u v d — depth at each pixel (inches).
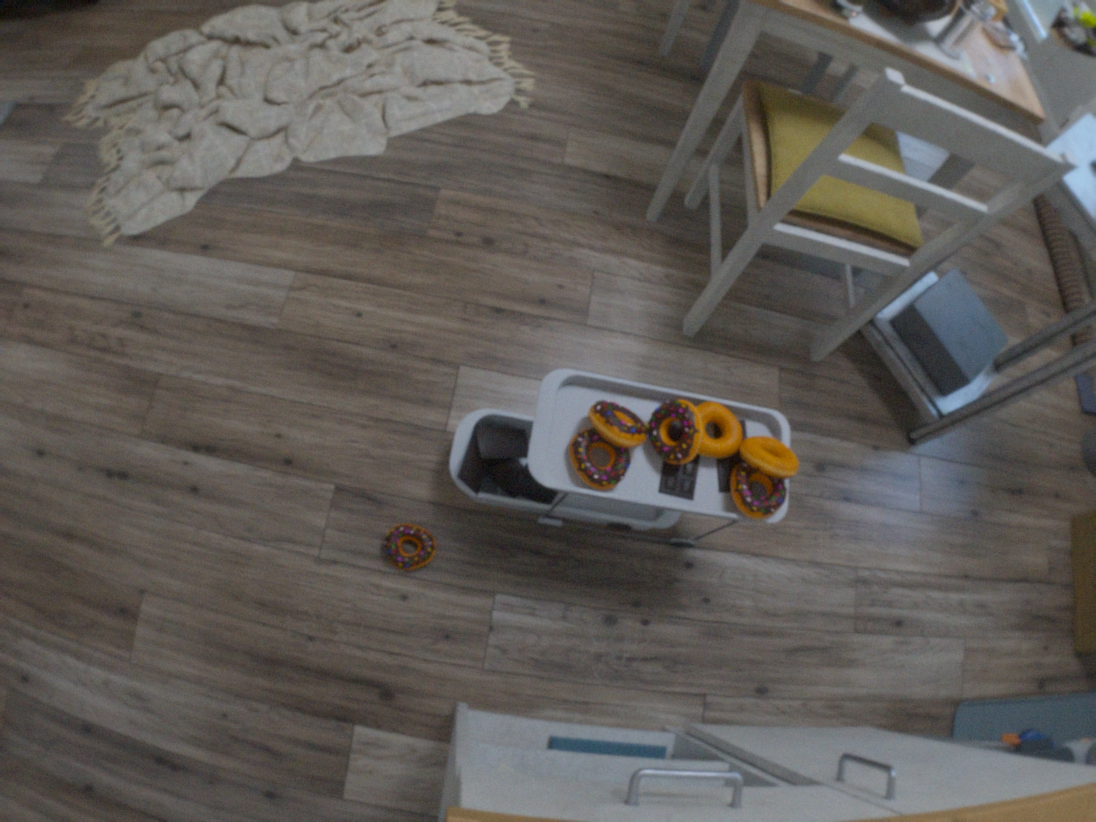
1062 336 47.78
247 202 56.46
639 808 19.91
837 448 56.65
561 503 50.73
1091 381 65.73
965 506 56.77
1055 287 71.21
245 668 42.61
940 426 53.24
